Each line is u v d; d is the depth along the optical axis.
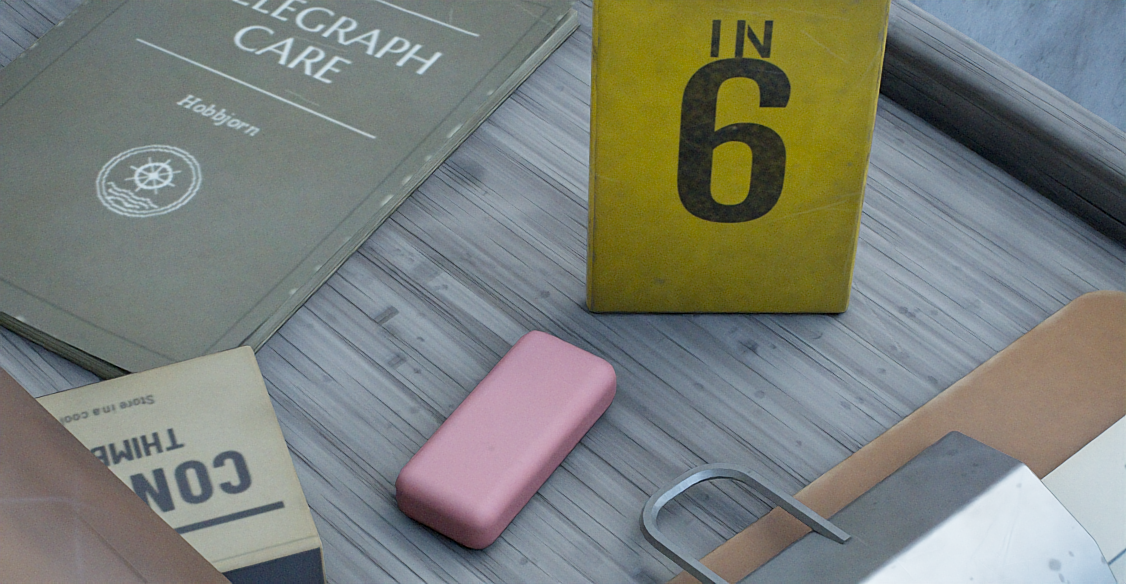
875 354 0.460
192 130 0.498
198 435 0.393
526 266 0.477
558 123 0.507
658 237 0.449
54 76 0.511
